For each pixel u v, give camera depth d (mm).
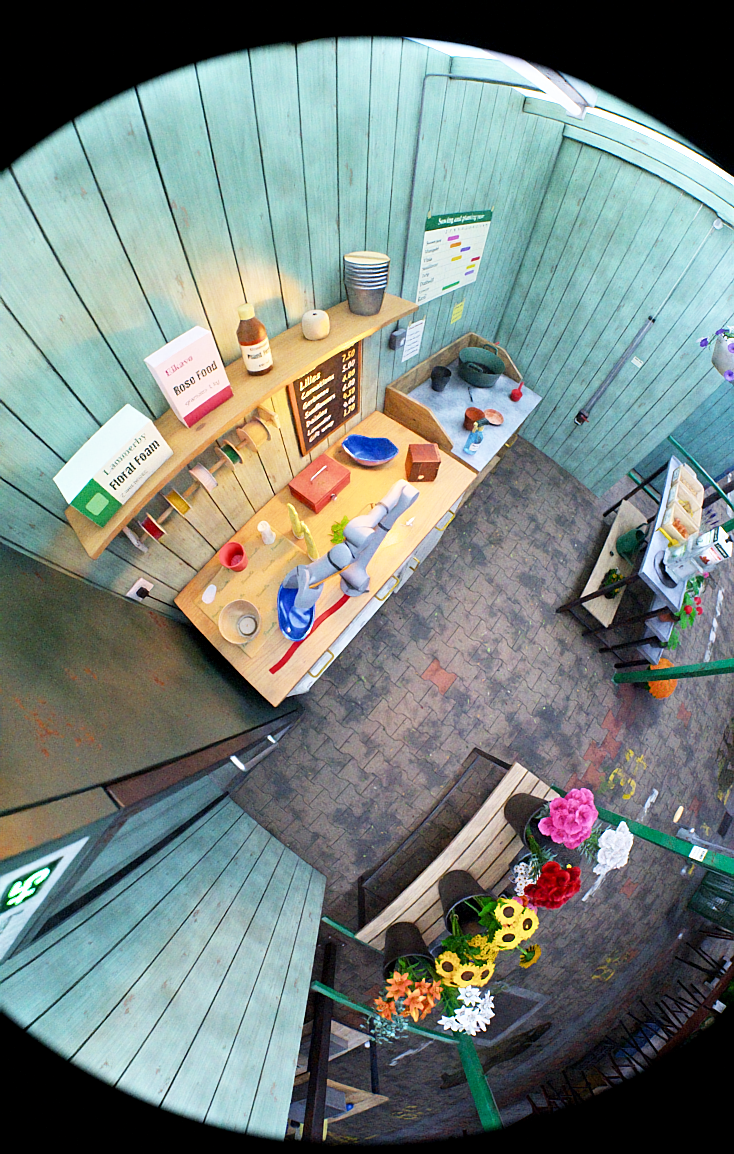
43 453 459
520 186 736
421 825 1666
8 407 334
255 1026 435
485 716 1975
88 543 564
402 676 2043
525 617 2168
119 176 175
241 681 1336
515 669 2064
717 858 530
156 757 447
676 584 1297
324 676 2033
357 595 1242
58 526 597
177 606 1288
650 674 1661
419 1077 897
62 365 378
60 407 433
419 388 1643
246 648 1184
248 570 1271
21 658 322
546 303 1496
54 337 326
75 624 539
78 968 296
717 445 1703
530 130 421
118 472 530
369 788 1837
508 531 2356
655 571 1325
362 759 1890
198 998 442
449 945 799
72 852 221
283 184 376
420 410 1420
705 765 1794
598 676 2050
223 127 190
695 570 1132
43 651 383
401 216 642
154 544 954
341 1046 920
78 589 665
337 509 1355
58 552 635
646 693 2007
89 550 560
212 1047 295
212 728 726
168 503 897
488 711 1984
